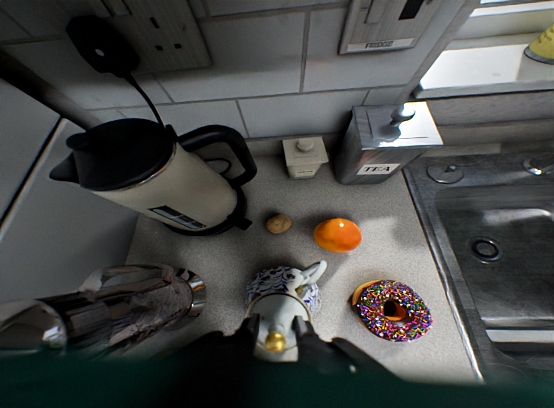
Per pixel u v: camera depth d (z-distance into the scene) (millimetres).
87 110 300
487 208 502
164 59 218
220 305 315
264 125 341
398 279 309
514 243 468
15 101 235
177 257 354
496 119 343
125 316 184
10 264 222
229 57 224
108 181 168
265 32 199
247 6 178
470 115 332
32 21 187
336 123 339
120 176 168
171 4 170
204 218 292
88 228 313
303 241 347
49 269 259
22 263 233
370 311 255
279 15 185
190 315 303
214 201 278
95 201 327
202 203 258
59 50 213
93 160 175
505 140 384
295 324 160
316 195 381
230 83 257
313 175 381
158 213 236
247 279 328
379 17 181
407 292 265
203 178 239
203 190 245
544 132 361
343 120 332
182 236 370
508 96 292
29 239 240
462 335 272
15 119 234
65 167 197
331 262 328
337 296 307
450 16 188
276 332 143
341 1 176
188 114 312
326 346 120
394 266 317
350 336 284
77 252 294
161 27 187
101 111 303
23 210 236
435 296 296
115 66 208
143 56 214
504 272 445
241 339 119
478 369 255
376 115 264
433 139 241
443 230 332
